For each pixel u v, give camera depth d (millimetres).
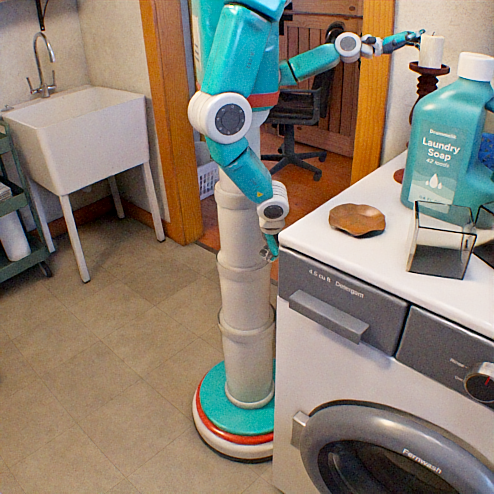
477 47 928
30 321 1904
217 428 1282
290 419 919
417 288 532
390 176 812
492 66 529
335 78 3062
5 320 1913
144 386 1580
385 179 801
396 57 1098
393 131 1217
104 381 1604
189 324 1856
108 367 1664
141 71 1933
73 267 2255
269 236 827
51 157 1716
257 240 968
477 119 552
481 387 479
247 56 591
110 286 2104
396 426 628
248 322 1094
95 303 1999
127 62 1977
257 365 1190
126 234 2511
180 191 2183
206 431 1312
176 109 1958
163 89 1866
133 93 1995
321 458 837
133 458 1321
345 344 671
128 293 2053
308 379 793
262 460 1283
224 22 584
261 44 591
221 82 596
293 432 874
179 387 1571
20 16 1868
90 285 2118
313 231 659
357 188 774
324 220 685
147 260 2278
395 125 1203
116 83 2127
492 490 528
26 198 1905
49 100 2054
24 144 1832
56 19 2013
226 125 622
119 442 1374
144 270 2204
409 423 623
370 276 568
